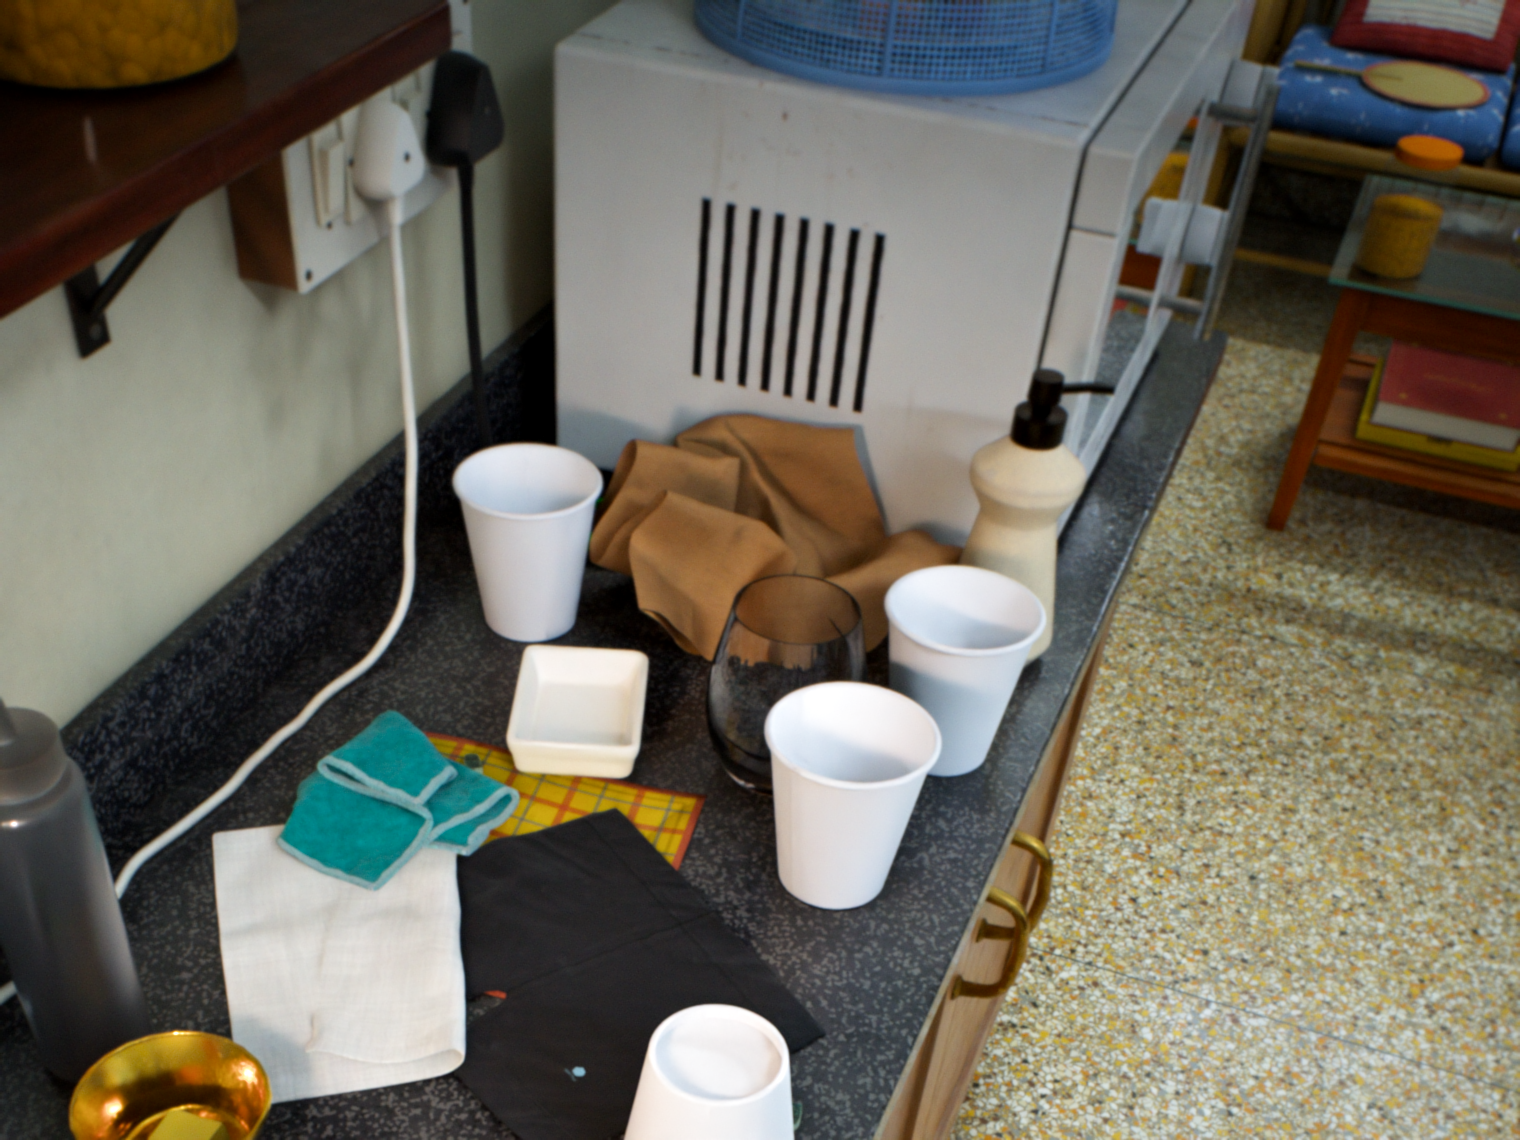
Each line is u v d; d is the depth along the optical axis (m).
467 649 1.035
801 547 1.065
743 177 0.990
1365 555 2.865
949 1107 1.746
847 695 0.865
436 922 0.845
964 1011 1.552
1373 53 3.378
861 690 0.862
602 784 0.949
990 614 0.953
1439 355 2.885
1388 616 2.736
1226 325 3.471
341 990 0.827
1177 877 2.269
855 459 1.060
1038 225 0.945
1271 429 3.165
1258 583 2.789
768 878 0.901
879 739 0.875
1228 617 2.714
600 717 0.983
